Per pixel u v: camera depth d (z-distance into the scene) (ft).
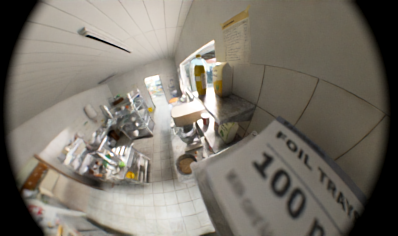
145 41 2.920
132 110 5.788
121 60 3.753
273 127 0.382
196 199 2.948
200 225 1.438
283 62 0.385
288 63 0.337
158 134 8.424
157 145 7.038
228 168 0.265
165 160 5.602
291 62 0.302
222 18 0.719
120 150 3.197
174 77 12.842
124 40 1.771
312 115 0.217
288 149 0.219
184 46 3.563
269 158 0.236
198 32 1.653
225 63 0.985
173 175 4.478
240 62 0.975
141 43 2.940
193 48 2.518
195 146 3.514
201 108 2.602
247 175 0.214
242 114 0.944
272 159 0.225
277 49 0.372
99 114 5.837
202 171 0.651
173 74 12.469
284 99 0.522
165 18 1.546
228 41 0.958
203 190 0.481
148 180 3.911
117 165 2.370
